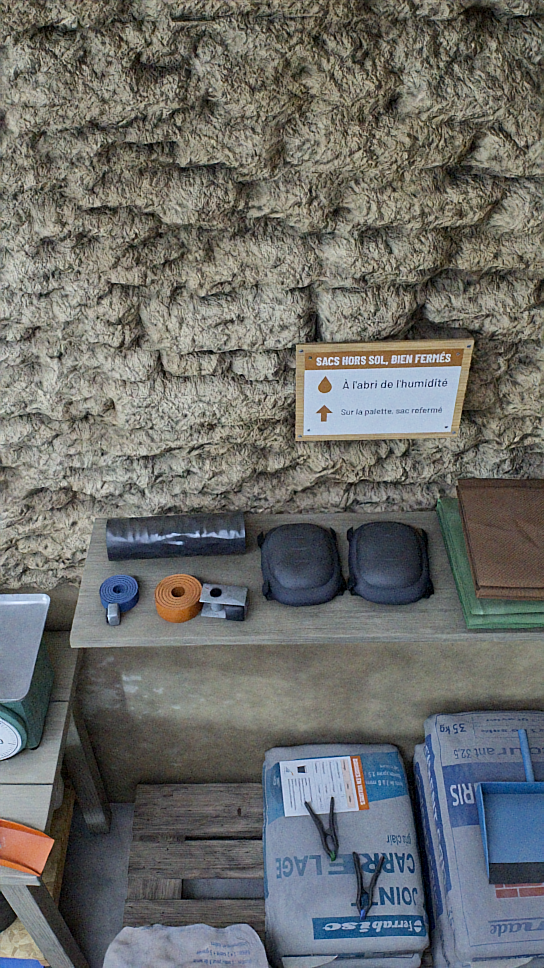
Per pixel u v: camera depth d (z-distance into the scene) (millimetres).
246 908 2109
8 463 1659
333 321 1385
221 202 1289
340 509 1703
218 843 2242
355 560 1534
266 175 1263
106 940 2187
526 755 1903
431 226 1307
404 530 1563
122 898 2275
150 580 1555
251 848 2229
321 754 2175
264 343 1433
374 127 1202
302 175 1270
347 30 1131
